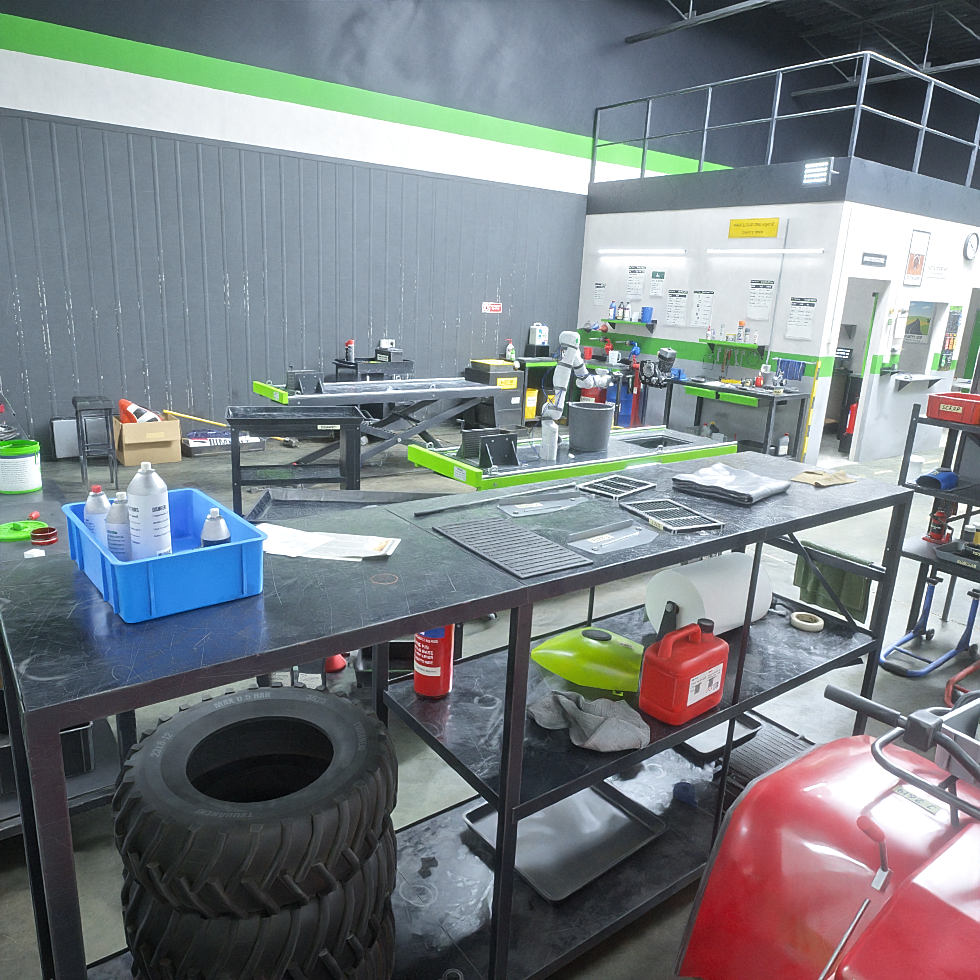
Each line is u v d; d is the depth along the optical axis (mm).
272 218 7707
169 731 1647
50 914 1103
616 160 10222
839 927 1435
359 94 7930
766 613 2751
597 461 4367
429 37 8235
